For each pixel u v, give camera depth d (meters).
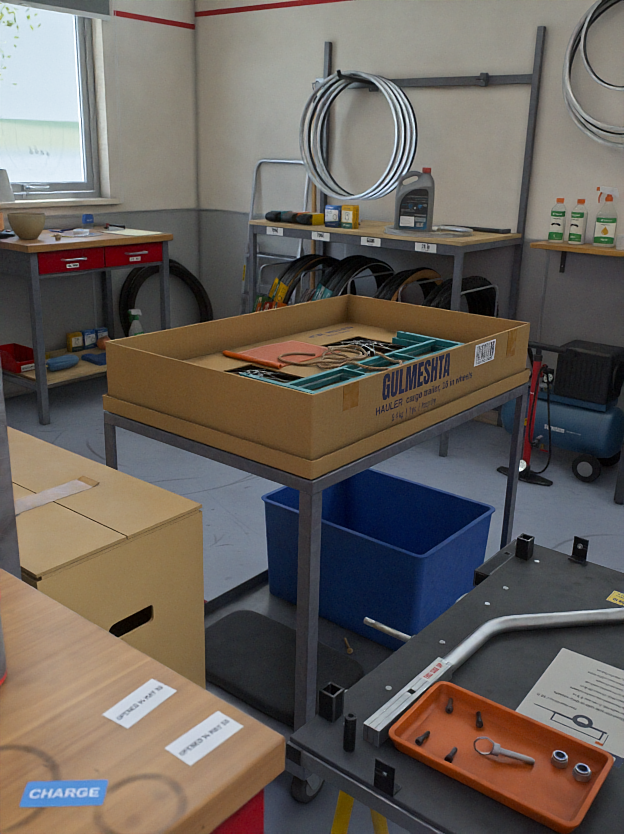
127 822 0.580
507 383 2.016
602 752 1.008
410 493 2.386
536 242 3.746
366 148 4.432
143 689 0.722
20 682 0.727
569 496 3.416
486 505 2.235
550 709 1.120
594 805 0.957
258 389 1.491
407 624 2.027
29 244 3.823
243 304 5.094
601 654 1.248
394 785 0.957
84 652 0.772
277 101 4.739
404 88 4.206
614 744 1.057
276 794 1.797
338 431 1.496
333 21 4.382
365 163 4.458
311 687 1.596
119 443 3.878
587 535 3.069
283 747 0.670
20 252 3.886
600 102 3.617
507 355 2.000
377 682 1.168
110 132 4.698
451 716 1.095
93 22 4.538
